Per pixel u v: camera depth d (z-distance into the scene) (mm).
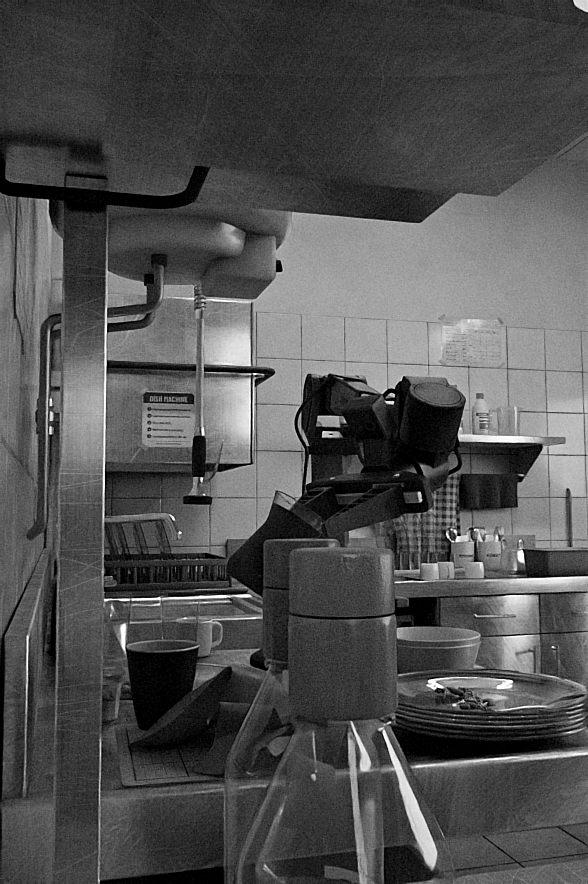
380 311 3833
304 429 1235
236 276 1413
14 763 744
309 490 867
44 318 2308
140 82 275
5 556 793
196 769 838
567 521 4002
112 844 740
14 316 863
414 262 3898
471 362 3932
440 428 850
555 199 4128
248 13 237
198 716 904
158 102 288
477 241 3994
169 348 2876
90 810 462
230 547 3539
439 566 3250
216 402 2905
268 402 3658
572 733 918
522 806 846
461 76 272
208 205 1297
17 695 750
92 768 464
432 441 857
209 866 761
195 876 1511
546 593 3188
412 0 232
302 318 3730
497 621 3123
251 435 2933
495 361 3966
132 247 1351
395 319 3849
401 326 3855
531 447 3840
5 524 785
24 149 454
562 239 4120
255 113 296
